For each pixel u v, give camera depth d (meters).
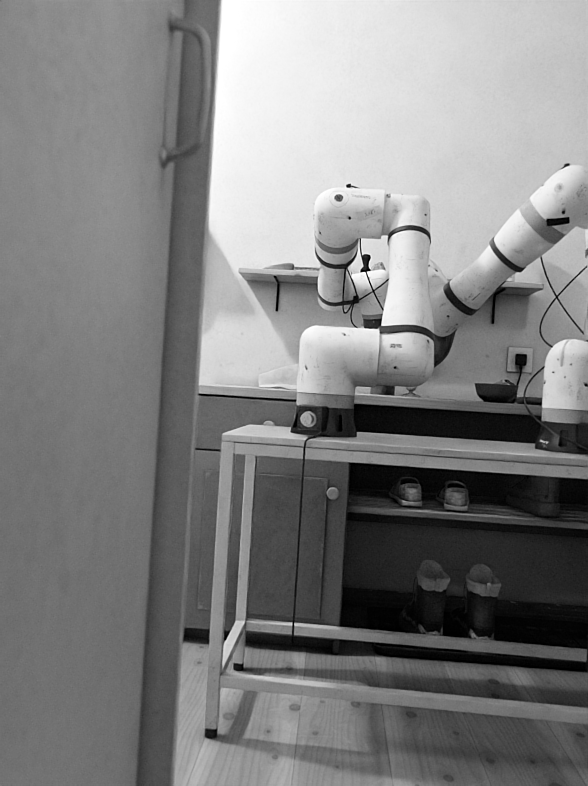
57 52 0.464
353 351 1.606
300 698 1.726
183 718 1.587
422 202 1.790
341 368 1.612
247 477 1.861
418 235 1.746
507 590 2.472
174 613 0.798
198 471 2.033
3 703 0.445
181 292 0.796
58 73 0.467
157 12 0.687
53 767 0.538
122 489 0.671
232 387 2.025
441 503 2.194
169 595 0.798
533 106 2.463
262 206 2.520
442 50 2.481
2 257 0.407
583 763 1.499
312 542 2.010
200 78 0.736
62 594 0.534
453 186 2.480
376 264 2.371
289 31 2.513
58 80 0.468
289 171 2.514
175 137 0.788
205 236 0.797
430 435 2.451
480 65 2.474
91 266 0.551
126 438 0.674
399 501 2.112
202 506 2.032
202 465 2.032
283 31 2.514
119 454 0.655
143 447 0.736
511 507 2.217
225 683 1.503
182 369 0.796
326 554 2.012
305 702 1.706
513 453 1.453
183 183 0.796
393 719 1.646
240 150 2.524
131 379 0.678
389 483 2.460
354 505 2.053
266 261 2.520
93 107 0.534
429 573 2.174
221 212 2.529
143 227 0.686
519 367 2.443
